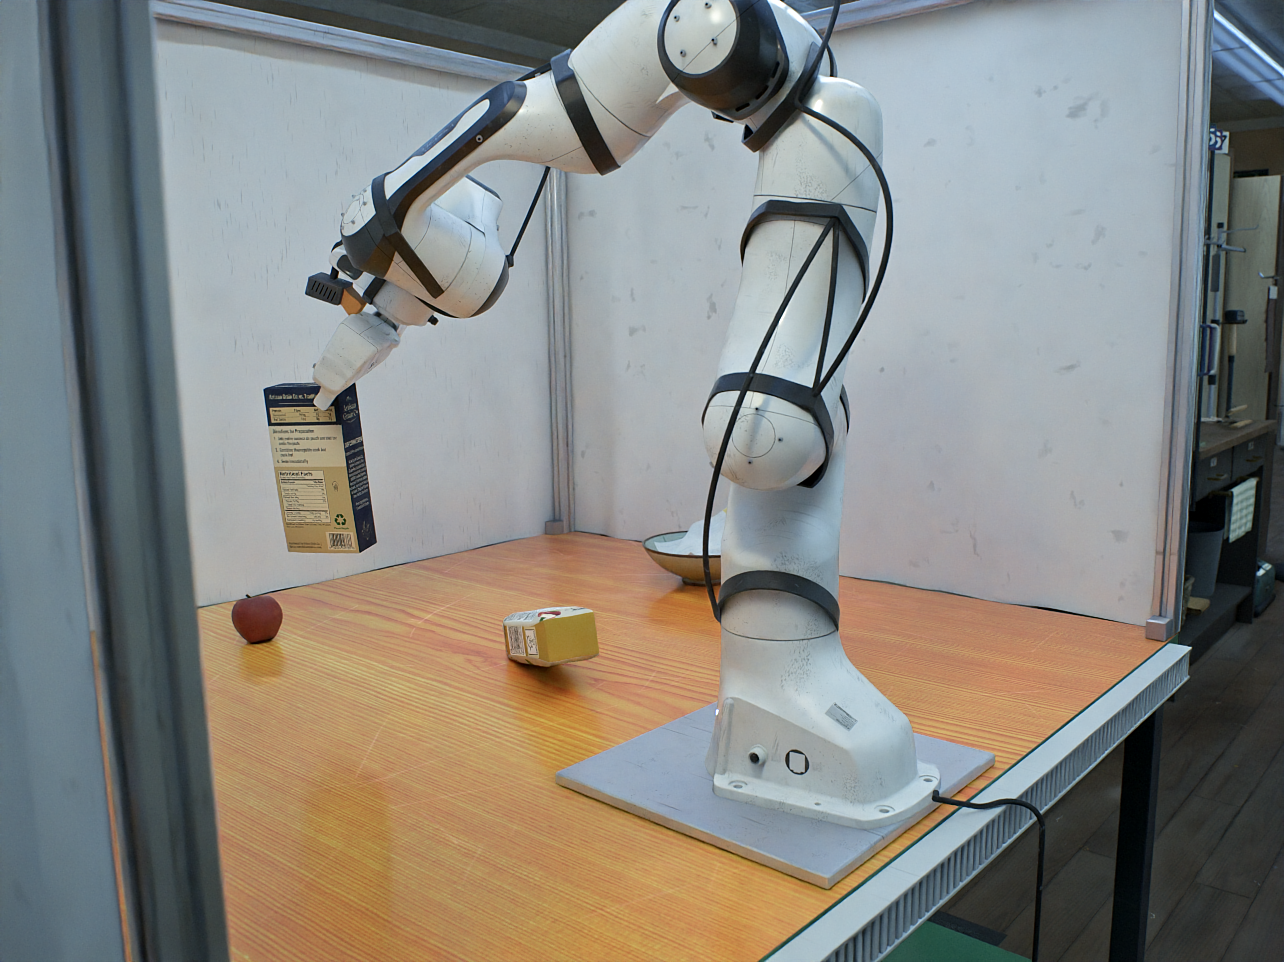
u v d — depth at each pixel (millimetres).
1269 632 4111
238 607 1480
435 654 1433
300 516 1323
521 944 759
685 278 1987
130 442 386
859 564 1808
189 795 416
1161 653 1389
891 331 1721
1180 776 2849
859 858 856
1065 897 2269
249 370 1716
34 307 398
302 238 1763
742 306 932
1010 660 1366
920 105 1632
